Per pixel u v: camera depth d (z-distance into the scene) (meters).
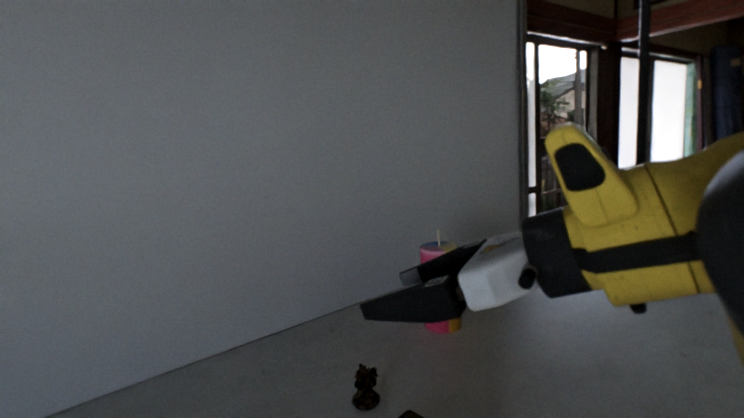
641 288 0.233
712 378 0.515
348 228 0.797
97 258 0.555
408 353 0.625
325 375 0.583
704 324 0.648
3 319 0.502
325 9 0.722
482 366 0.577
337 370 0.594
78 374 0.554
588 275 0.253
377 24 0.792
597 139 2.856
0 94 0.481
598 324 0.672
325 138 0.747
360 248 0.819
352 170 0.790
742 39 4.115
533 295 0.804
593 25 2.449
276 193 0.700
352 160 0.787
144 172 0.578
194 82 0.606
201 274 0.639
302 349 0.661
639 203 0.227
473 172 1.004
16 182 0.497
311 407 0.516
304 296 0.753
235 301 0.676
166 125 0.589
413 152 0.880
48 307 0.528
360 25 0.769
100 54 0.535
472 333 0.672
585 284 0.259
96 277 0.556
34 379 0.526
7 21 0.478
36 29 0.494
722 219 0.133
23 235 0.506
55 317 0.533
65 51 0.513
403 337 0.675
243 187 0.665
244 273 0.680
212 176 0.634
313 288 0.763
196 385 0.583
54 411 0.542
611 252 0.229
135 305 0.588
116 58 0.545
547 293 0.274
